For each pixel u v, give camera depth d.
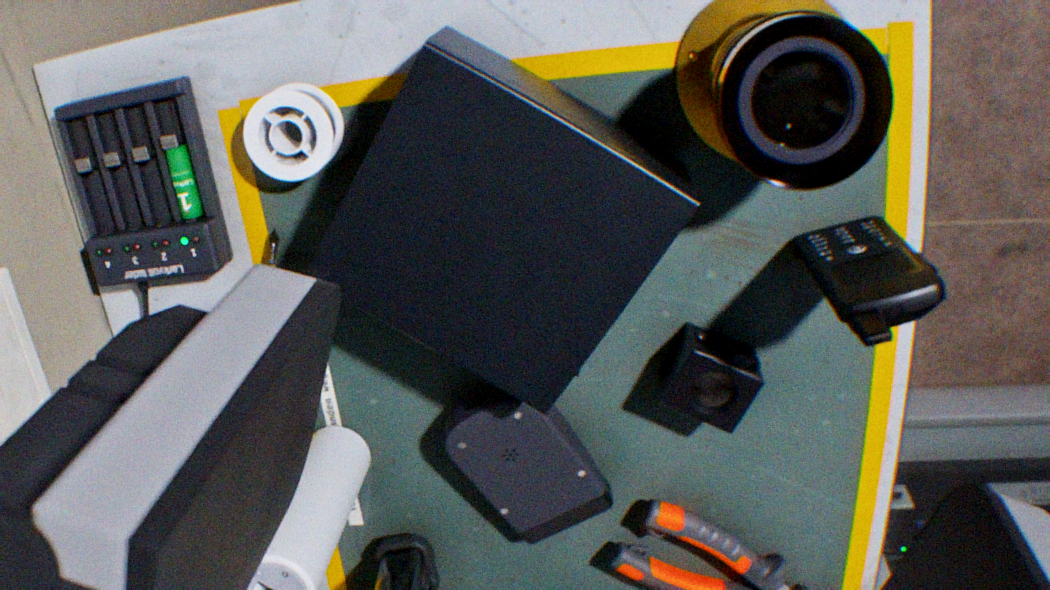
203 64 0.539
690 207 0.415
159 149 0.557
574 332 0.469
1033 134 1.029
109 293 0.651
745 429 0.554
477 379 0.598
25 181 0.577
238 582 0.065
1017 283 1.141
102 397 0.058
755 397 0.498
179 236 0.573
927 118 0.421
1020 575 0.051
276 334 0.060
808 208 0.470
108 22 0.675
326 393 0.640
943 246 1.158
